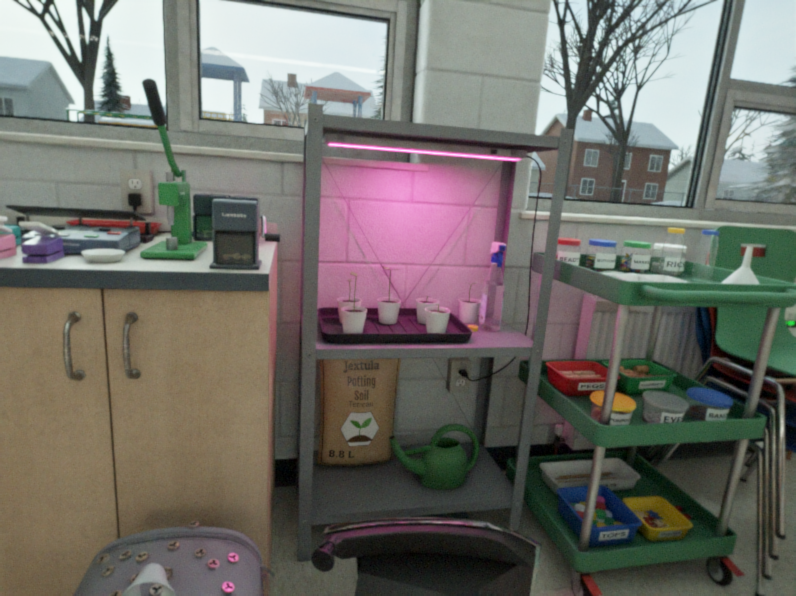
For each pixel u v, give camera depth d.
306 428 1.270
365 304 1.603
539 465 1.692
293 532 1.468
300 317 1.511
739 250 1.616
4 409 0.884
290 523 1.505
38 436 0.907
